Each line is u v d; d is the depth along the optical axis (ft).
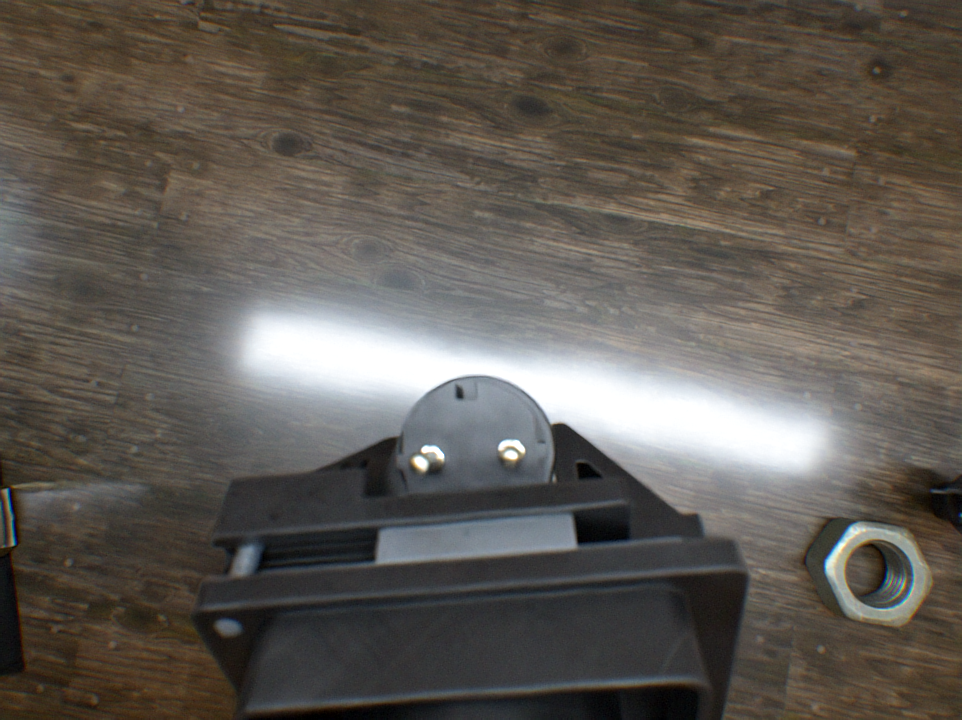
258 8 1.332
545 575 0.446
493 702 0.411
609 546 0.457
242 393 1.248
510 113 1.305
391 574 0.459
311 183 1.292
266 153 1.299
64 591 1.211
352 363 1.253
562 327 1.258
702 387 1.244
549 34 1.322
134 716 1.186
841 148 1.293
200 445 1.238
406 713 0.418
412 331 1.259
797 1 1.327
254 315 1.264
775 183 1.287
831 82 1.308
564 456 0.638
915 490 1.222
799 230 1.276
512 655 0.421
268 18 1.329
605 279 1.268
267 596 0.456
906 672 1.188
